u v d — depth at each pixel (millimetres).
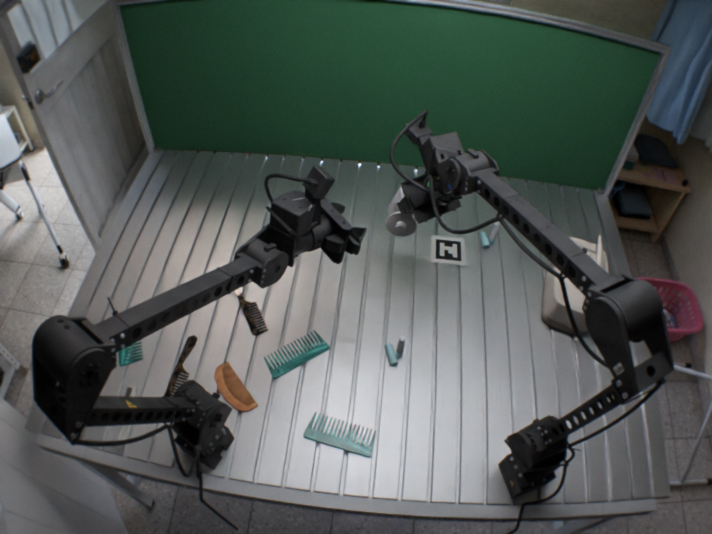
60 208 2631
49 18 1624
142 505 1682
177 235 1366
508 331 1198
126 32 1235
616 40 1107
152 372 1101
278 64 1312
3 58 2417
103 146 2317
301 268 1298
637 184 2753
